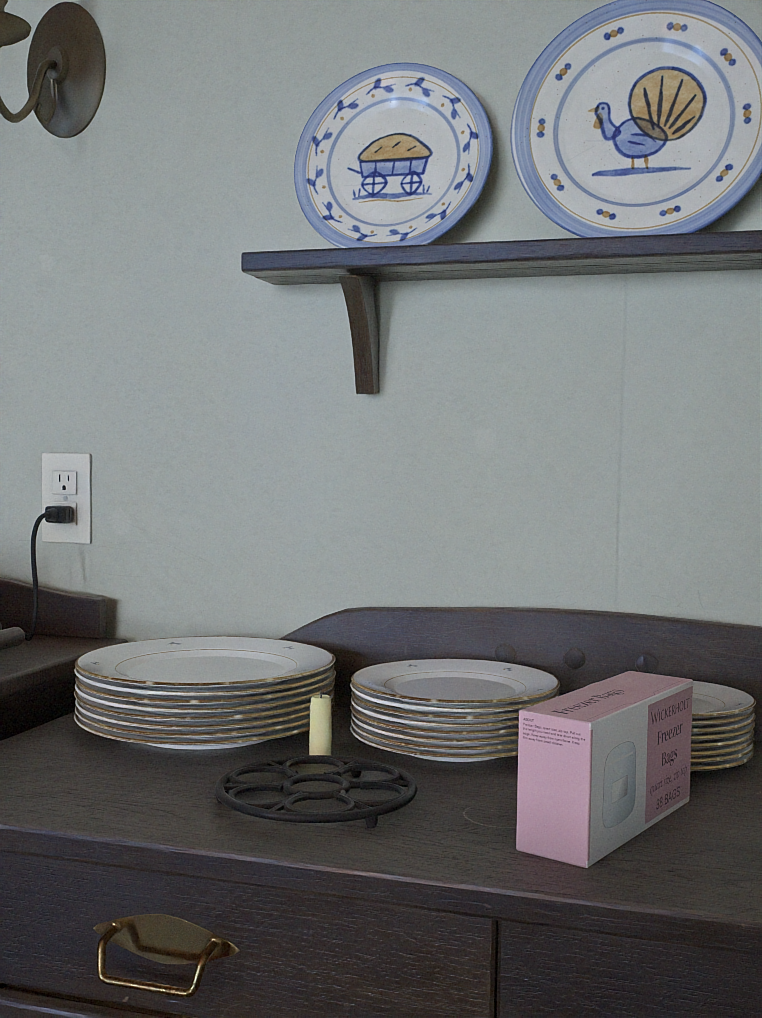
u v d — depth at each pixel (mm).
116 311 1366
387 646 1244
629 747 834
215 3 1308
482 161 1189
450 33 1228
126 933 862
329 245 1282
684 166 1135
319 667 1109
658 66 1154
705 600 1179
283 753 1073
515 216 1217
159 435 1357
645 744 858
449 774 1010
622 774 826
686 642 1149
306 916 818
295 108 1285
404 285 1258
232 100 1308
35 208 1392
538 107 1176
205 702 1027
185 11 1320
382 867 782
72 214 1377
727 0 1143
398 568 1277
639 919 722
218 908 839
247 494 1327
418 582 1270
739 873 780
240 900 833
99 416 1380
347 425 1286
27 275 1400
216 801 924
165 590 1365
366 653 1252
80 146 1369
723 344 1161
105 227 1365
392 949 800
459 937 784
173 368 1347
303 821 845
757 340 1151
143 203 1348
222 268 1322
